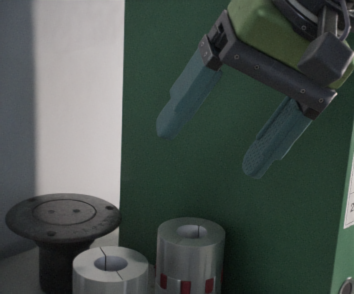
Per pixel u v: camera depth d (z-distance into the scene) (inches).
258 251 30.81
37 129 35.16
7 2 32.28
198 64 23.54
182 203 33.02
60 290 32.01
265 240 30.44
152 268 34.91
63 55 35.02
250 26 22.20
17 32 33.01
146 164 33.94
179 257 29.56
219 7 29.34
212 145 31.14
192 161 32.07
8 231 35.65
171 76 31.77
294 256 29.66
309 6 21.92
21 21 33.00
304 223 29.00
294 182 28.87
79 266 27.41
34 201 32.70
